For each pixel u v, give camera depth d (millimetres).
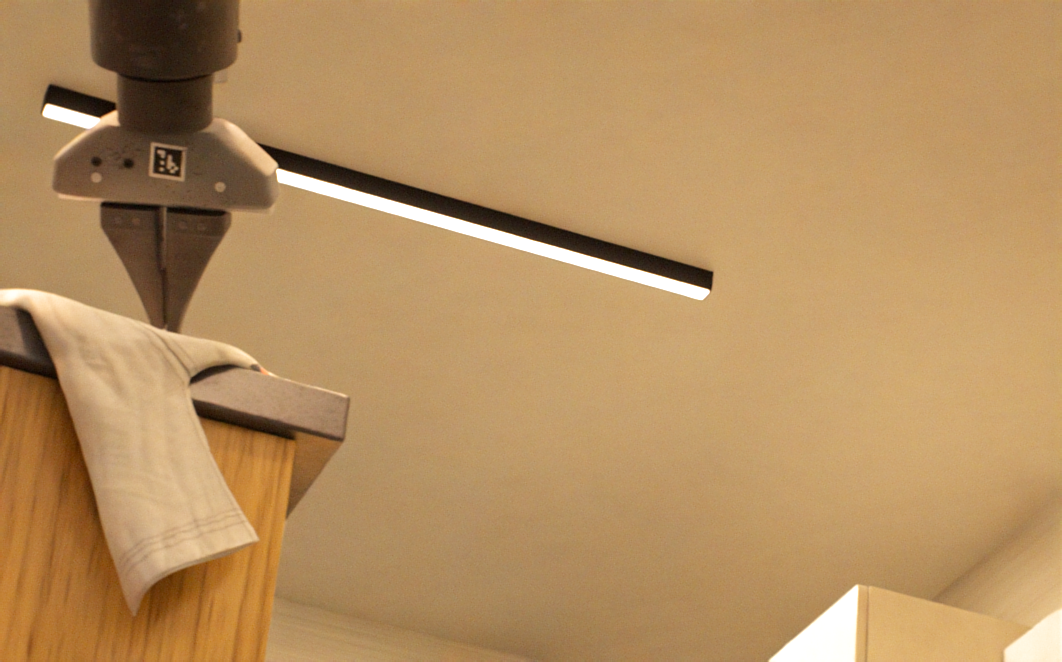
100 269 5142
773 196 4779
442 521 5835
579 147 4708
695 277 4964
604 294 5074
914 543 5748
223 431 1686
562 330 5185
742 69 4497
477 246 4979
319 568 6057
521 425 5484
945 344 5118
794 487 5597
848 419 5364
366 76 4594
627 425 5450
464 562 5979
